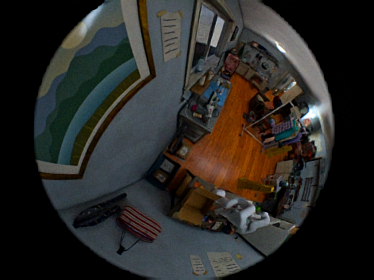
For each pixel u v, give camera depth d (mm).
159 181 1462
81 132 138
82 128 139
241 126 2076
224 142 1872
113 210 271
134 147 551
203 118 985
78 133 127
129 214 300
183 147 1505
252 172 1648
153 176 1499
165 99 591
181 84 663
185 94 905
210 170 1635
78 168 136
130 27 81
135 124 437
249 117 2015
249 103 2473
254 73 2410
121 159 452
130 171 662
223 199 559
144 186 1004
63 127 67
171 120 1009
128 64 184
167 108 715
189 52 401
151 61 248
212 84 1276
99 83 136
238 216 294
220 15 283
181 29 217
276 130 1143
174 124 1241
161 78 402
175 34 225
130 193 645
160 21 124
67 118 76
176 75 506
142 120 482
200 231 505
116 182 481
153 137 792
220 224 561
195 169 1625
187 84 743
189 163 1658
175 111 951
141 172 1003
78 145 134
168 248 193
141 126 507
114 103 231
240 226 239
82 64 56
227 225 529
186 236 382
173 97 689
